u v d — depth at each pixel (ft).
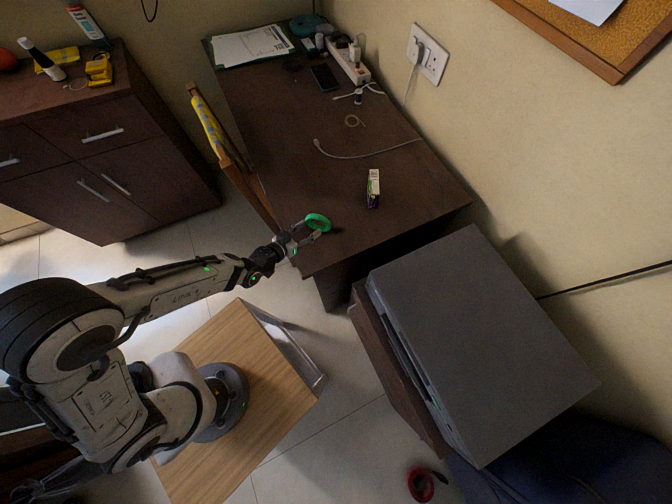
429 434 1.947
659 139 1.231
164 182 3.957
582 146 1.529
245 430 1.983
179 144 3.767
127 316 0.768
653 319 1.549
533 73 1.612
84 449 0.909
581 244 1.761
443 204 2.334
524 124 1.790
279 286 4.493
